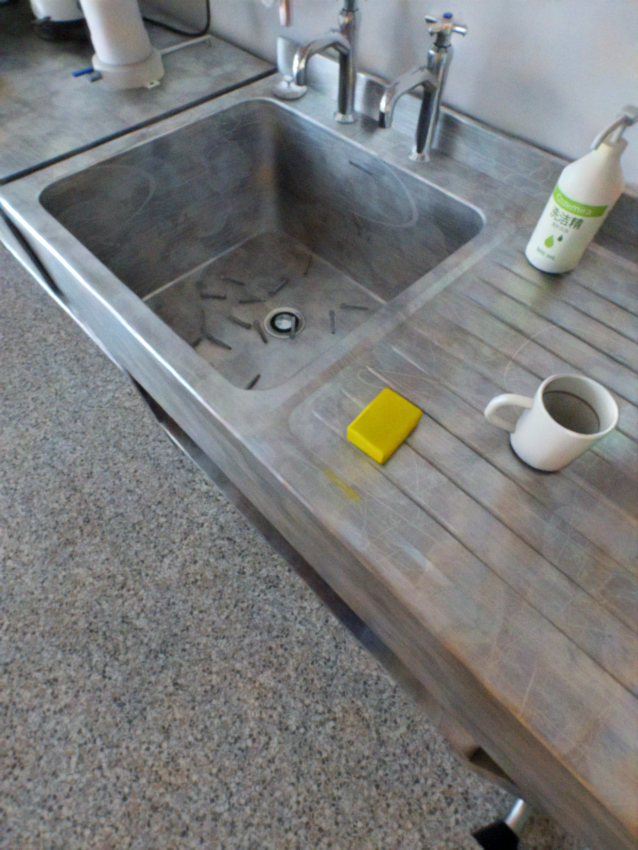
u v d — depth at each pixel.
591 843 0.448
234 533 1.314
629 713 0.347
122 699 1.096
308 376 0.507
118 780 1.015
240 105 0.853
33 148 0.750
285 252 1.044
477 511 0.432
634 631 0.376
